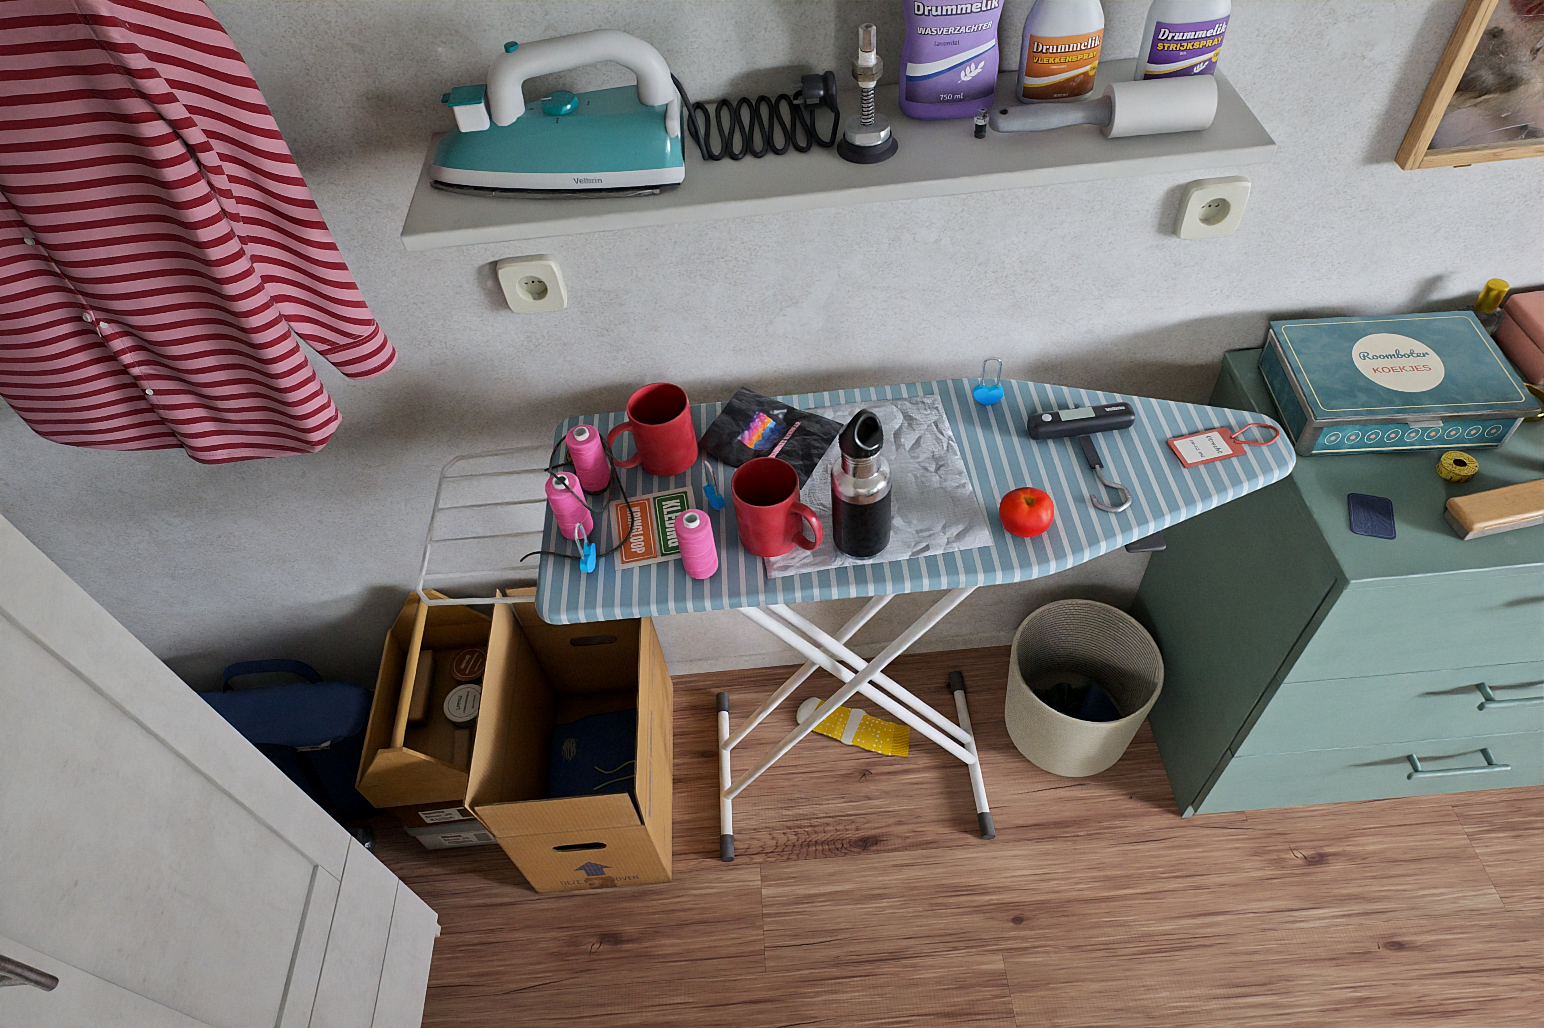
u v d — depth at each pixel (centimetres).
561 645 192.3
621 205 99.8
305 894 131.5
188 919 107.1
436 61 106.7
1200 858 175.9
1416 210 128.9
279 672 201.1
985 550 117.6
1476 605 124.5
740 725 200.4
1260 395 138.3
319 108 110.0
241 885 117.4
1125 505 119.5
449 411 147.1
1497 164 124.1
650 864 173.2
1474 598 123.2
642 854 169.3
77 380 119.5
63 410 123.5
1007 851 179.5
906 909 174.4
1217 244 131.3
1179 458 124.0
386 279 128.2
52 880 88.8
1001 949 168.9
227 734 116.1
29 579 88.4
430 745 176.7
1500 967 160.8
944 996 164.9
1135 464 124.3
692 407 137.7
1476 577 118.3
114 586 175.7
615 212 99.0
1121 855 177.4
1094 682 199.2
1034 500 114.9
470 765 154.5
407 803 169.8
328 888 136.2
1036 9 99.1
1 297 108.8
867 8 104.9
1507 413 122.7
